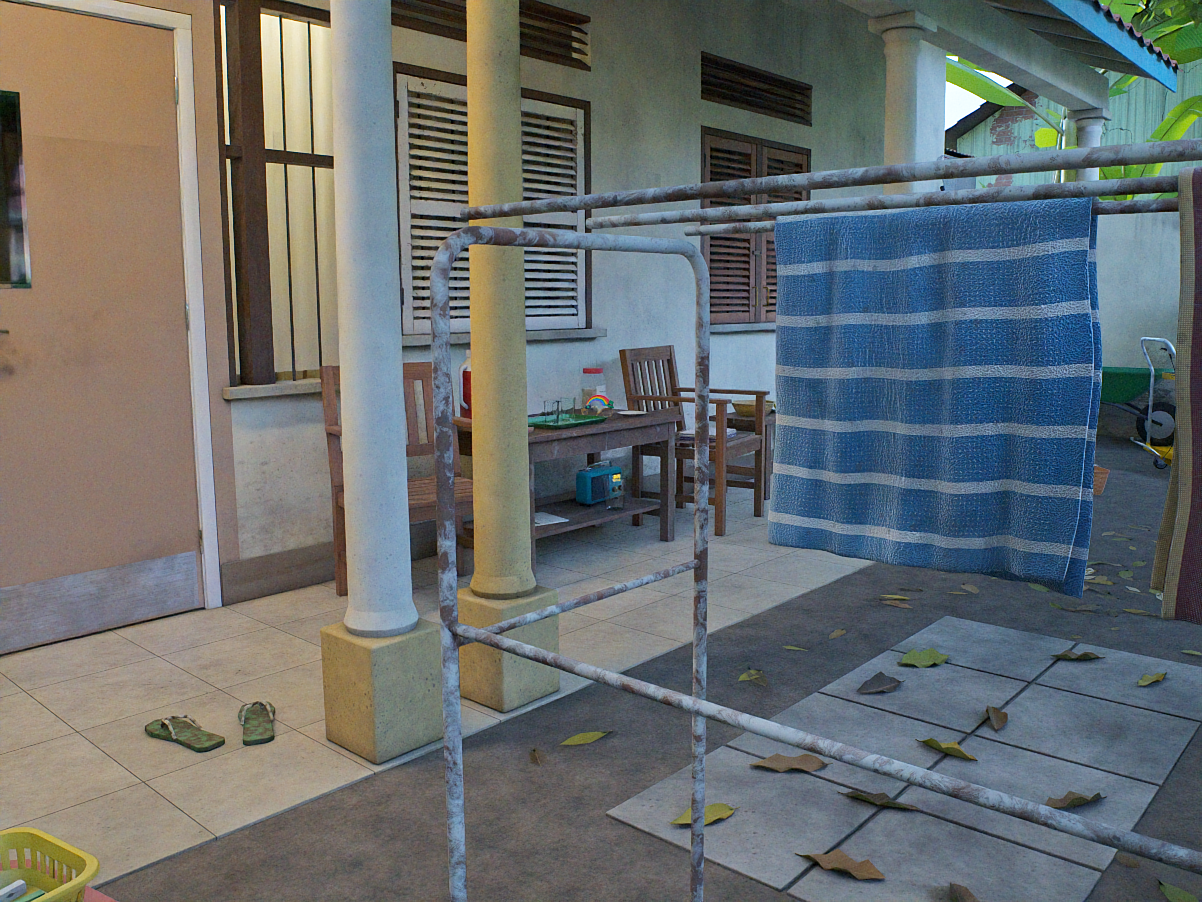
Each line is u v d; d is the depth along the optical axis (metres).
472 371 2.654
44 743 2.459
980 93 9.176
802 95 6.257
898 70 4.213
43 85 3.018
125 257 3.261
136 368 3.322
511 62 2.527
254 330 3.619
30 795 2.190
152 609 3.433
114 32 3.161
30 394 3.077
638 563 4.190
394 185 2.309
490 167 2.542
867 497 1.136
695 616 1.364
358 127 2.233
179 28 3.305
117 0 3.144
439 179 4.468
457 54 4.190
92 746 2.446
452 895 1.068
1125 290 7.775
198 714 2.649
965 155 8.527
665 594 3.742
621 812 2.135
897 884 1.849
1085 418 0.963
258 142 3.561
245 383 3.674
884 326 1.093
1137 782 2.220
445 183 4.237
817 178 0.729
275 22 3.776
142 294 3.315
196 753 2.415
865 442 1.126
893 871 1.893
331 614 3.518
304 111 3.903
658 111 5.200
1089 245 0.960
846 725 2.564
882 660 3.028
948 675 2.897
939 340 1.057
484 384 2.621
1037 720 2.571
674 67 5.266
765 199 6.021
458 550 3.989
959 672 2.919
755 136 5.879
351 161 2.244
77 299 3.158
